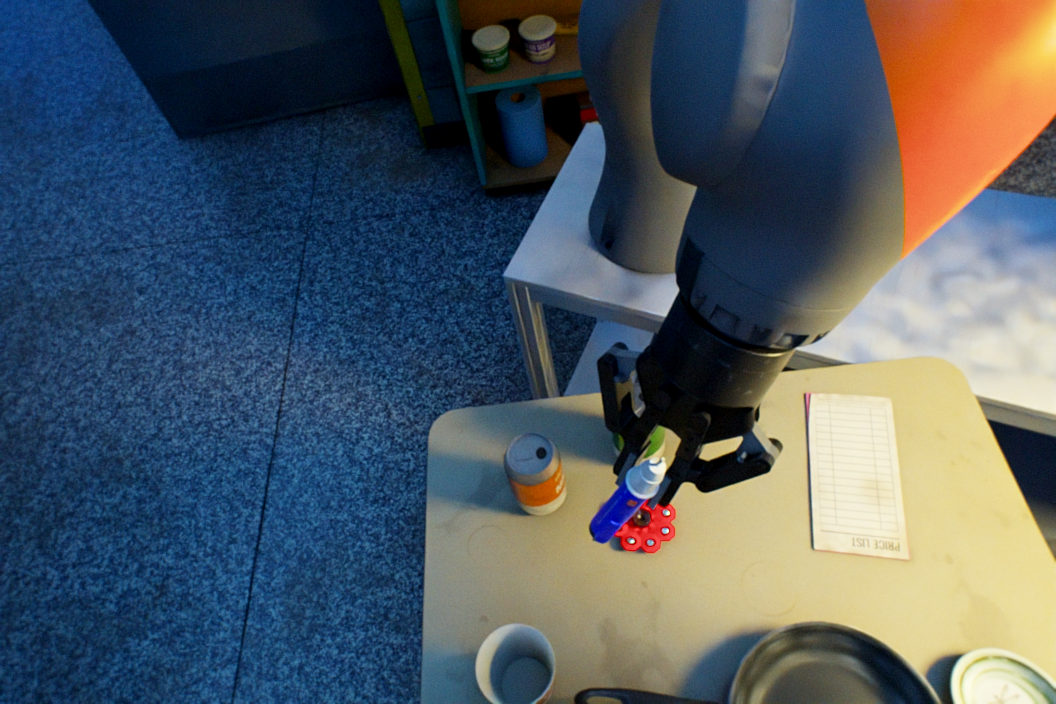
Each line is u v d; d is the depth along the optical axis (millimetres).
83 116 2870
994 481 899
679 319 442
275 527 1813
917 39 296
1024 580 836
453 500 978
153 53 2438
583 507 948
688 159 345
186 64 2483
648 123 992
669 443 981
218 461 1938
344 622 1662
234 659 1651
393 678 1583
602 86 961
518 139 2206
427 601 909
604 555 911
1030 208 1160
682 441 496
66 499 1937
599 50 924
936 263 1127
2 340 2277
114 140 2762
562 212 1290
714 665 828
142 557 1817
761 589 865
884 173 318
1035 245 1121
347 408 1975
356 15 2436
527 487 871
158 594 1759
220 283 2290
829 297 378
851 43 302
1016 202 1170
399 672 1588
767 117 318
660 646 846
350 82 2620
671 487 532
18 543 1885
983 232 1147
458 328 2073
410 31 2170
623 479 549
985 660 785
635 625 862
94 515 1899
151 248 2417
